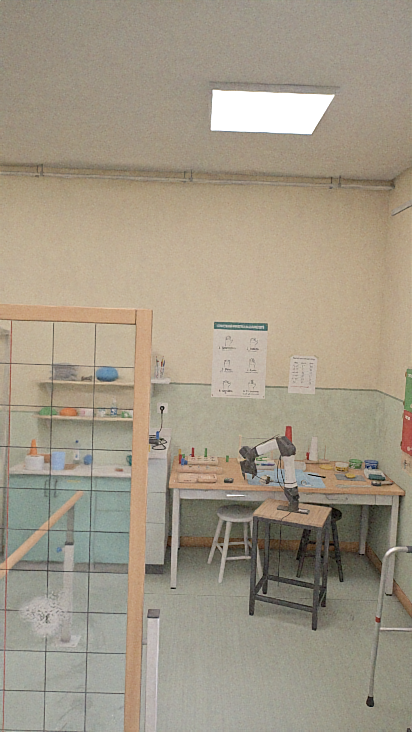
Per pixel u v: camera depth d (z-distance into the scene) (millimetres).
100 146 3693
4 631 1385
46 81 2677
